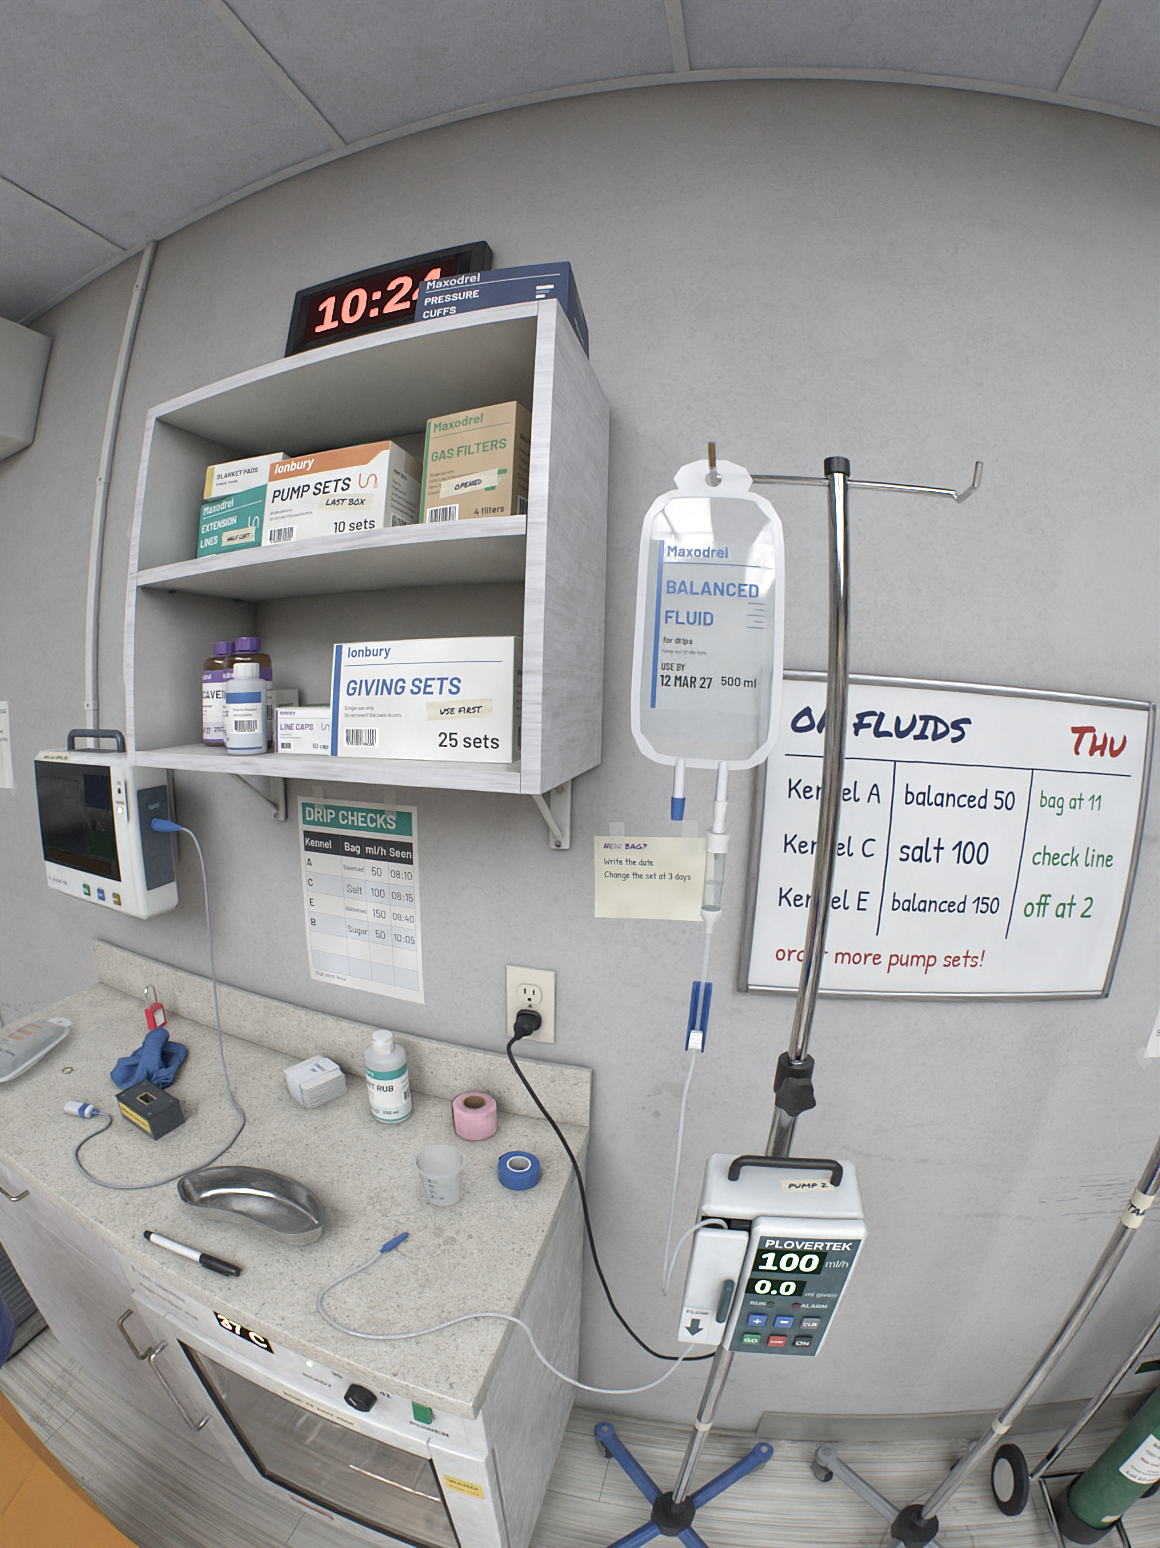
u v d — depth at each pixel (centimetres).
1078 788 64.8
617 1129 86.1
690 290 68.2
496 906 85.4
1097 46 36.4
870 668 70.5
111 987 107.9
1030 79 46.0
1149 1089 66.1
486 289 54.2
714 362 69.2
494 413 57.0
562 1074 84.2
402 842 87.3
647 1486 73.8
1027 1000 69.0
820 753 72.4
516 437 56.9
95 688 99.7
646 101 63.6
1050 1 33.1
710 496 44.3
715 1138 82.8
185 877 99.5
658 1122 84.4
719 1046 80.8
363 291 74.5
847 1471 71.9
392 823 87.3
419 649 60.5
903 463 65.8
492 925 85.9
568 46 55.7
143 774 78.9
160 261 86.8
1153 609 59.8
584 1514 72.8
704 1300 43.0
